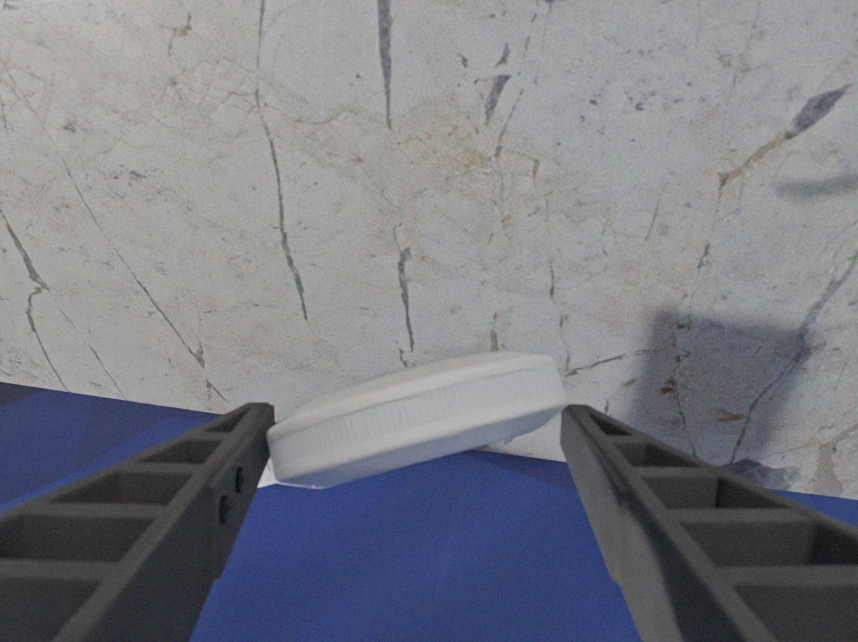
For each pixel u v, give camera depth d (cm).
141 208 35.3
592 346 35.4
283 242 35.0
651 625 8.0
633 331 34.5
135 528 8.0
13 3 30.3
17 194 36.2
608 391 36.8
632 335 34.6
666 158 29.3
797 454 37.1
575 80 28.1
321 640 30.7
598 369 36.1
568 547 35.2
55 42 31.0
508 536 35.8
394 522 36.4
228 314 38.3
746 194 29.6
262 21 28.9
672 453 10.2
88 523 8.0
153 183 34.4
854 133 27.4
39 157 34.6
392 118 30.4
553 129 29.4
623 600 32.7
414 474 39.2
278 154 32.3
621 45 27.1
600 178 30.3
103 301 39.4
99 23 30.2
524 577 33.7
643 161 29.5
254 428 11.4
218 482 9.2
